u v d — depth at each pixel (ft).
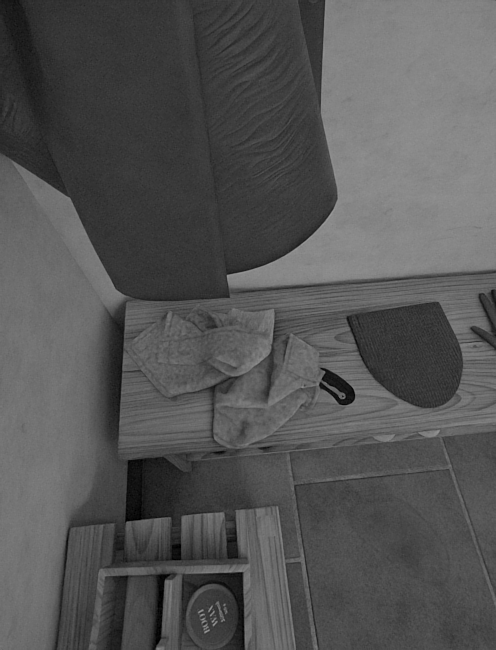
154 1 0.798
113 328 3.002
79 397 2.210
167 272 1.549
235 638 1.664
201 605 1.642
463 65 1.486
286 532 3.320
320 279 2.787
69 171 1.196
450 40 1.399
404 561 3.225
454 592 3.126
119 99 0.964
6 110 1.290
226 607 1.639
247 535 1.879
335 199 1.441
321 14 1.231
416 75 1.504
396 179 1.983
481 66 1.496
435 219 2.302
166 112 0.992
